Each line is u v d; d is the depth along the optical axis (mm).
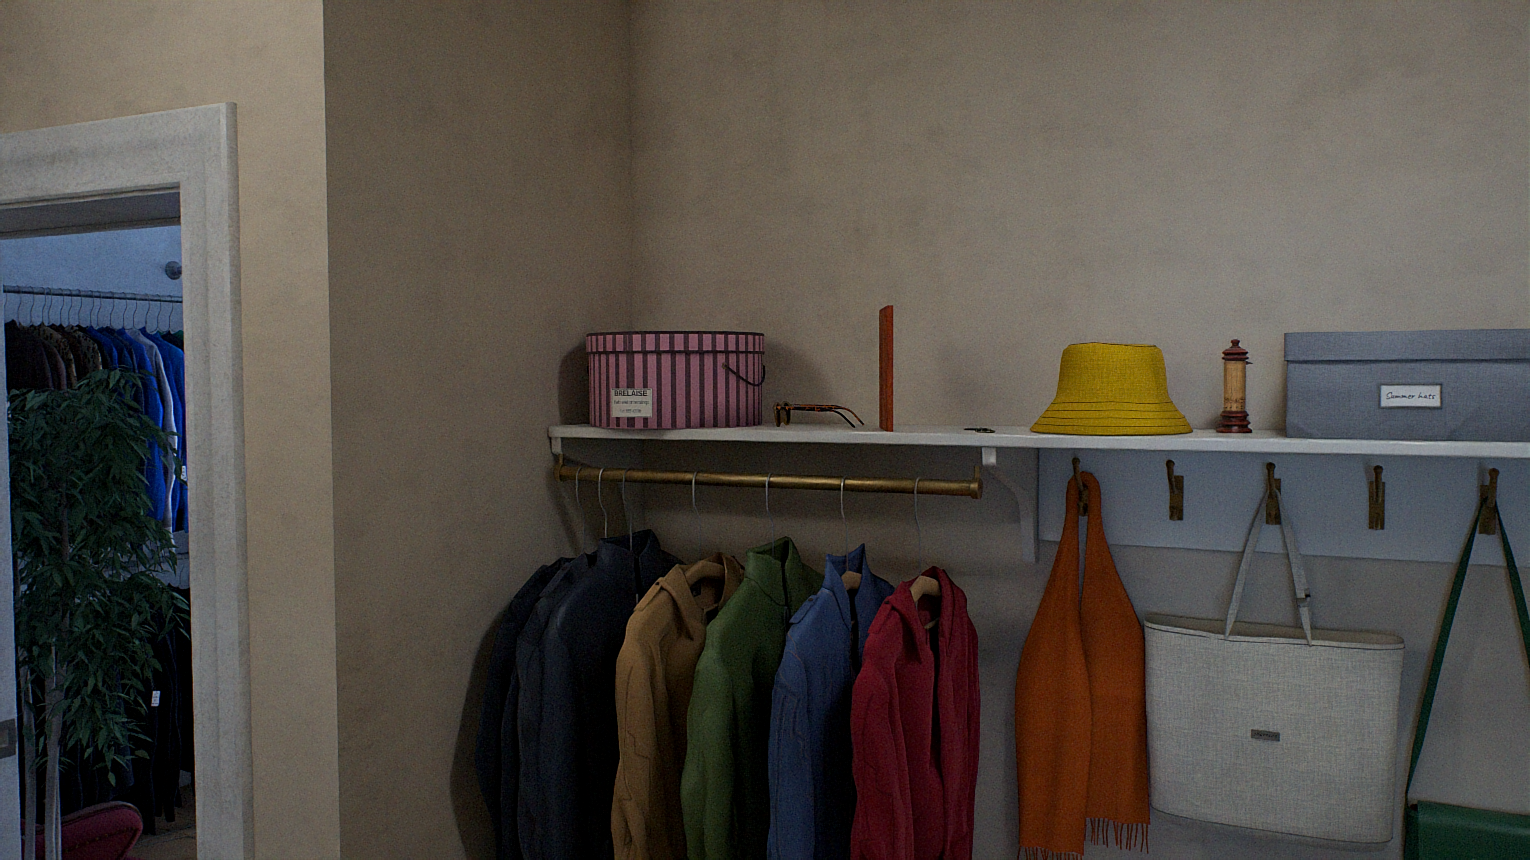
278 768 1854
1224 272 2012
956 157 2199
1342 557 1953
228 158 1823
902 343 2258
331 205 1772
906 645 1870
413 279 1927
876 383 2284
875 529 2297
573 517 2331
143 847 4666
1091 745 2100
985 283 2186
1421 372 1659
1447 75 1862
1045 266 2138
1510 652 1858
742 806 1949
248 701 1869
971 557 2218
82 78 1981
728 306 2411
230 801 1868
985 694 2218
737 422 2170
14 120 2059
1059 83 2114
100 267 4996
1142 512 2067
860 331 2293
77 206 2052
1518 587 1818
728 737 1855
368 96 1834
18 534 2716
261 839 1876
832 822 1943
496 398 2117
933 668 1919
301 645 1822
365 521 1842
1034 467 2122
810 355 2339
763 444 2391
